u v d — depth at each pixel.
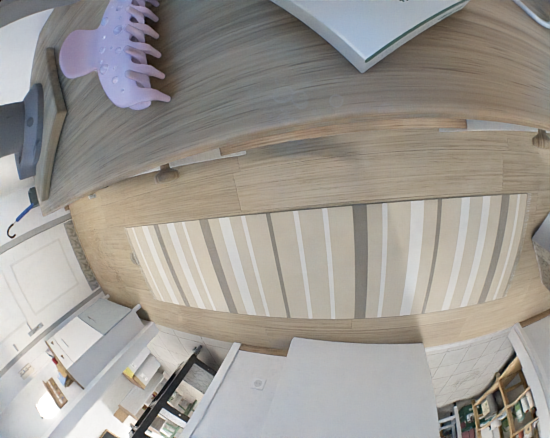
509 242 0.663
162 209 1.163
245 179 0.957
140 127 0.104
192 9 0.070
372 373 0.896
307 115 0.081
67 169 0.144
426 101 0.064
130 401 1.667
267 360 1.250
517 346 0.640
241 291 1.203
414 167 0.737
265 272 1.104
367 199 0.840
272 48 0.073
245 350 1.347
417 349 0.967
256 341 1.355
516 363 0.726
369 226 0.872
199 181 1.027
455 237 0.765
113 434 1.230
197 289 1.312
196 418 0.826
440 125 0.479
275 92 0.080
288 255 1.030
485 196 0.657
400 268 0.894
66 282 1.471
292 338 1.248
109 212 1.350
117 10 0.053
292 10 0.058
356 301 1.020
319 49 0.068
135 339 1.484
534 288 0.644
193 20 0.073
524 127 0.205
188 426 0.767
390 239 0.863
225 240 1.102
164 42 0.081
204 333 1.504
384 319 1.019
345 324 1.098
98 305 1.646
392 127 0.531
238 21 0.070
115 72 0.067
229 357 1.292
